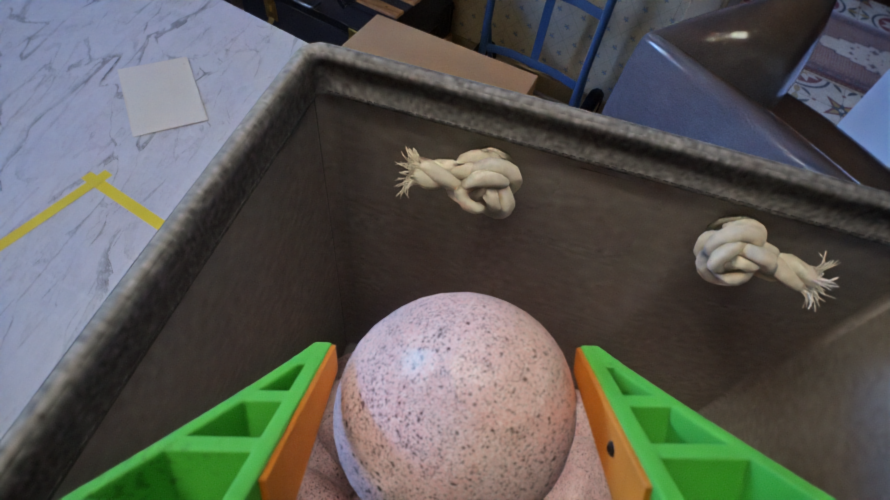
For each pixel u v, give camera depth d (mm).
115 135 625
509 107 232
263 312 267
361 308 438
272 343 295
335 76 244
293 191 262
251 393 97
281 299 286
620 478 86
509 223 299
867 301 273
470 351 95
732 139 905
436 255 345
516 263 329
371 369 108
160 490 81
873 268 254
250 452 81
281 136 226
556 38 1794
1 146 596
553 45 1818
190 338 202
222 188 190
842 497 261
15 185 567
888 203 221
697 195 247
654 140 227
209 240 191
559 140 240
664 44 968
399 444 98
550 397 97
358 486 114
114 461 174
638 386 102
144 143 622
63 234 539
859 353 277
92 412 152
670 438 95
